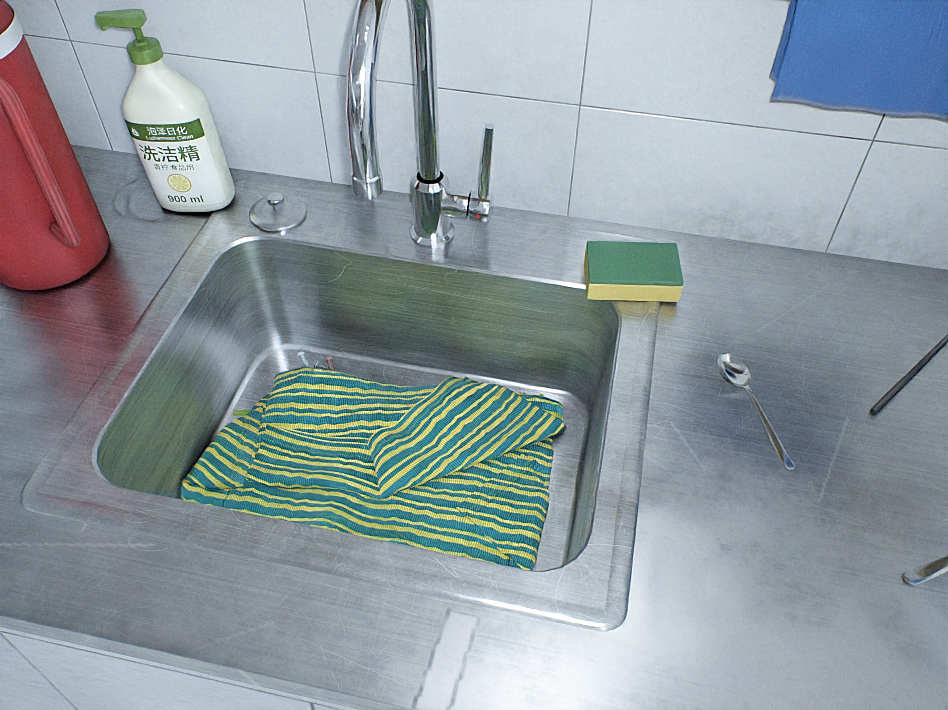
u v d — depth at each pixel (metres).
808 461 0.772
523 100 0.906
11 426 0.795
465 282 0.956
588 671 0.642
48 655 0.869
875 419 0.805
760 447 0.782
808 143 0.871
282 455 0.967
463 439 0.964
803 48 0.721
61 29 0.972
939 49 0.696
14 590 0.684
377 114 0.961
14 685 0.991
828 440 0.788
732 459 0.773
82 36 0.973
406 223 0.994
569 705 0.625
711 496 0.746
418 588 0.683
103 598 0.680
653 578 0.693
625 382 0.831
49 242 0.877
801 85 0.748
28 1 0.954
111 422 0.799
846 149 0.867
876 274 0.941
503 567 0.697
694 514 0.734
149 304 0.900
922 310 0.903
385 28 0.880
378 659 0.647
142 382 0.840
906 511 0.737
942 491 0.751
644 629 0.664
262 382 1.052
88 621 0.667
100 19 0.853
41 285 0.908
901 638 0.661
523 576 0.691
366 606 0.676
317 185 1.046
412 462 0.938
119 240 0.974
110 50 0.978
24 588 0.686
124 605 0.676
